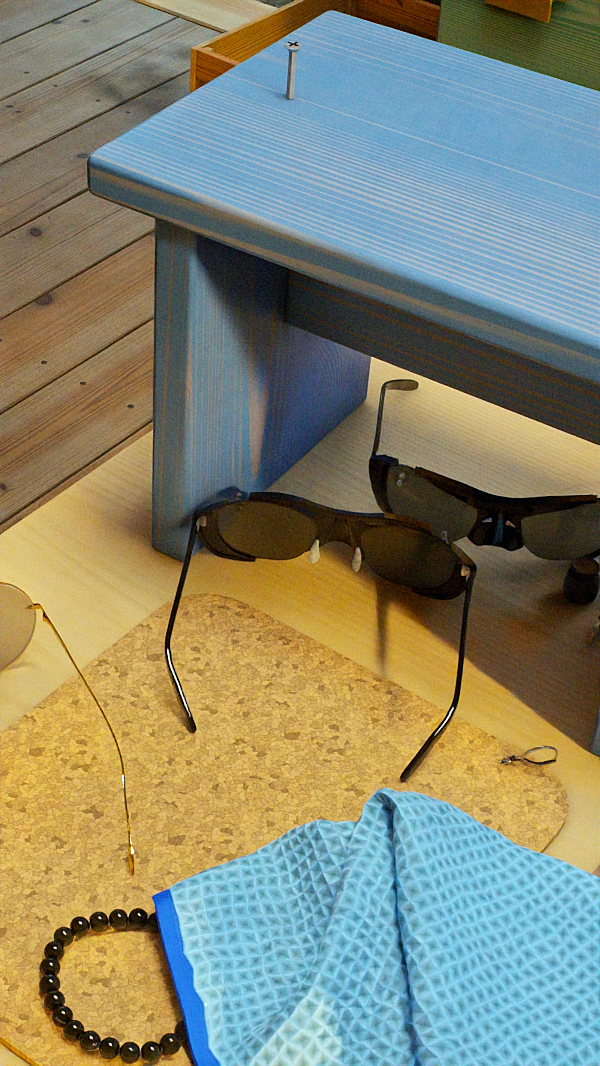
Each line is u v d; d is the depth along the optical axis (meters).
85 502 0.890
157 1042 0.644
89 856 0.709
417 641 0.823
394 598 0.846
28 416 2.072
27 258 2.345
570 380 0.765
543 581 0.861
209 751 0.757
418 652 0.817
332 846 0.682
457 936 0.653
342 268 0.686
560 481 0.923
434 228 0.695
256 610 0.828
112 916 0.678
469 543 0.880
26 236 2.388
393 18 2.497
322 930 0.673
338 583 0.852
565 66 1.882
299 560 0.864
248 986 0.658
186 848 0.715
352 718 0.777
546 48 1.885
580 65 1.871
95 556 0.858
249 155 0.735
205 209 0.709
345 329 0.821
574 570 0.836
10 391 2.108
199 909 0.676
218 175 0.720
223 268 0.767
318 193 0.713
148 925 0.679
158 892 0.697
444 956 0.644
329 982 0.633
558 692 0.801
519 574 0.864
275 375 0.856
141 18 2.954
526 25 1.886
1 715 0.773
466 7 1.920
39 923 0.683
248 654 0.805
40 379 2.130
